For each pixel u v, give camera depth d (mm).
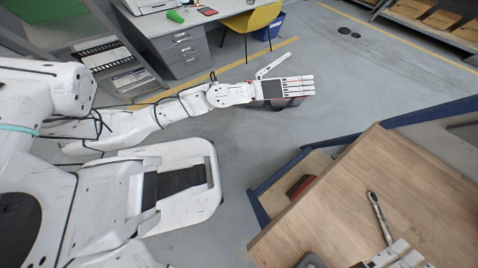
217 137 1382
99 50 1238
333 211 460
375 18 2794
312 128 1489
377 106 1685
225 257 959
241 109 1559
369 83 1873
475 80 2021
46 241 176
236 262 950
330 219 448
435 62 2182
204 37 1398
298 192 865
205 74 1792
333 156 1316
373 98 1745
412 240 433
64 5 894
